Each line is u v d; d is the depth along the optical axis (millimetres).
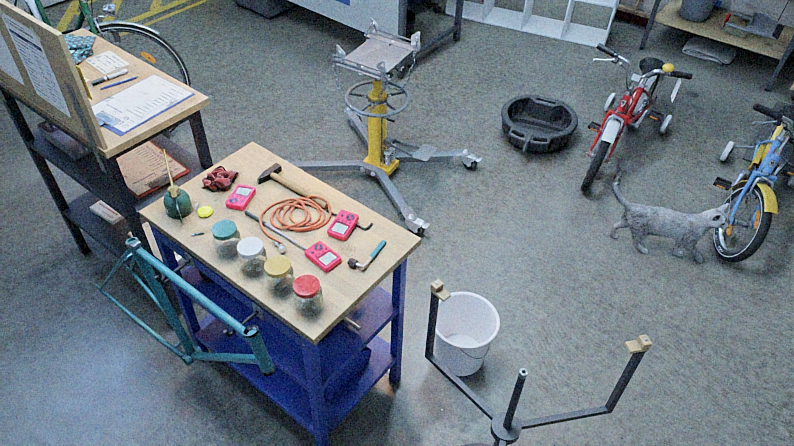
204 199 2043
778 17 4421
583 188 3278
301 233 1938
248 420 2377
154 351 2593
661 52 4556
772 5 4404
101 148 1957
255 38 4578
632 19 4864
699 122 3909
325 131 3754
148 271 1999
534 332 2706
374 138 3258
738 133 3831
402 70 2929
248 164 2181
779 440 2373
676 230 2901
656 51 4566
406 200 3315
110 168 2024
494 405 2446
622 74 4318
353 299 1752
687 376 2565
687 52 4541
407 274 2933
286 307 1726
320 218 1990
